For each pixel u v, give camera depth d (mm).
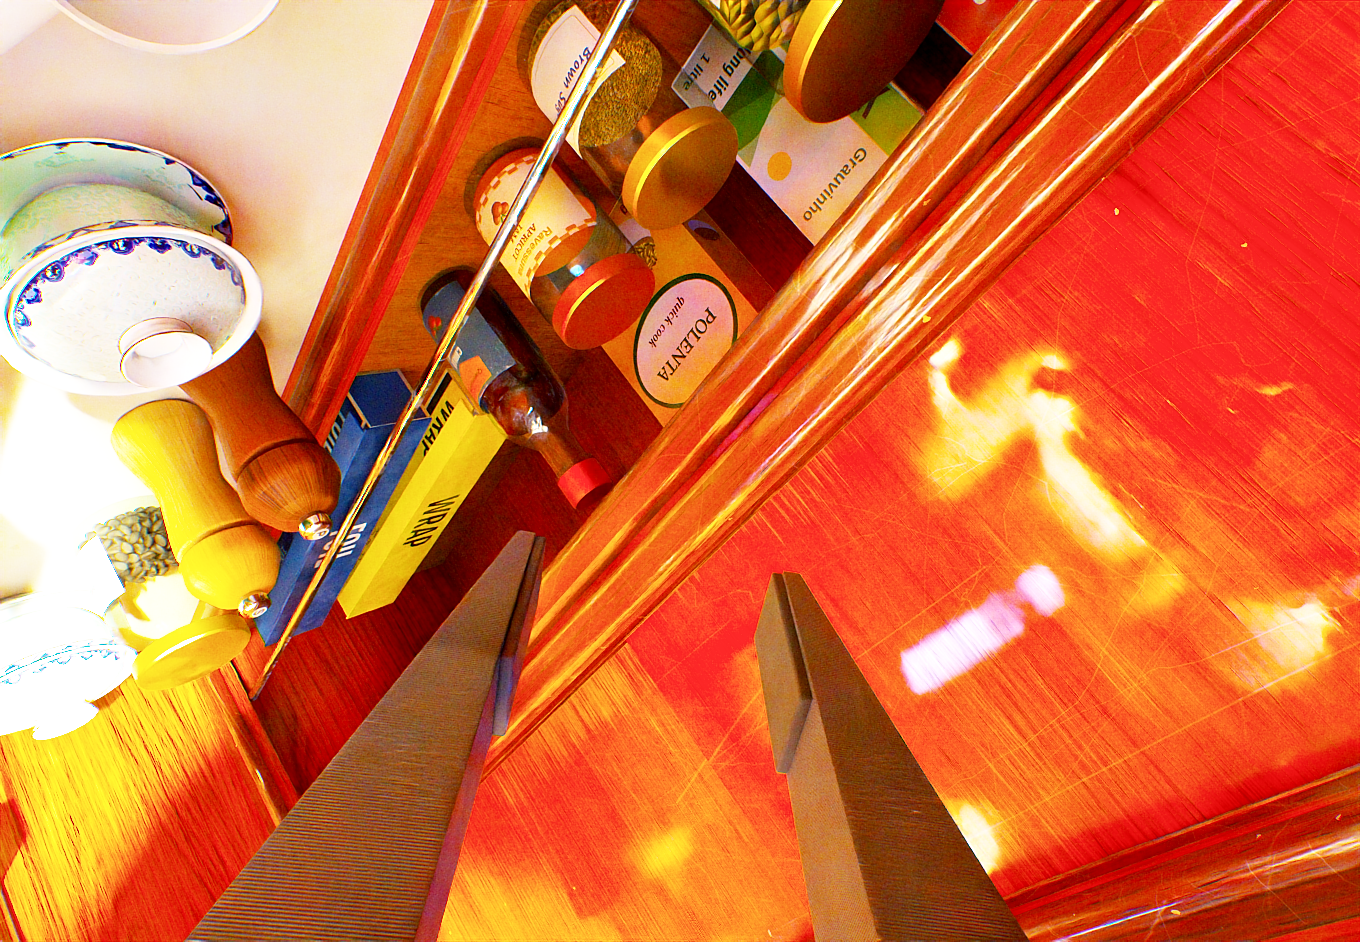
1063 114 224
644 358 606
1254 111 223
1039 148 229
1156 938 249
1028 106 240
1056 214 252
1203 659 253
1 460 456
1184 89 228
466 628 109
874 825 91
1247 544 241
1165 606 257
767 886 396
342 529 561
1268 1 204
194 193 374
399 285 518
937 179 247
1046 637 281
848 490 317
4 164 315
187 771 684
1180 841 263
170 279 333
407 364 594
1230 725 252
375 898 73
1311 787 239
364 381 563
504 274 578
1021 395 271
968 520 290
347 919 71
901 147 253
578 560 378
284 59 369
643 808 441
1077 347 258
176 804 665
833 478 320
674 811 427
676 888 436
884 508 309
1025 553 280
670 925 444
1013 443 276
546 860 505
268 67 368
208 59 349
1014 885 305
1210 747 256
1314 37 213
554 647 401
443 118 389
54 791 627
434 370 467
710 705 383
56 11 239
